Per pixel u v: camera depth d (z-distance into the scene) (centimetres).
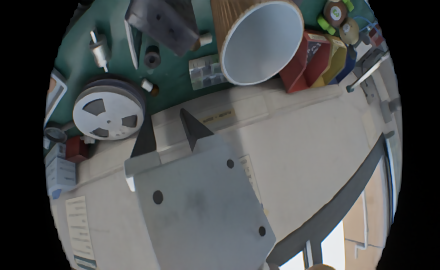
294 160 34.6
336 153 36.3
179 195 6.6
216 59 23.9
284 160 34.4
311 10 17.3
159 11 5.5
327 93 37.9
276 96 35.0
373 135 41.2
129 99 19.6
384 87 60.6
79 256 20.3
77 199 25.5
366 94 45.4
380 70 64.1
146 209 5.4
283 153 34.8
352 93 45.1
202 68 23.7
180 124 31.2
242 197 8.5
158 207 5.7
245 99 33.9
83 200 26.0
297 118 37.7
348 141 38.1
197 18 16.2
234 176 9.1
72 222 22.9
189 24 7.3
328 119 39.1
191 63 22.8
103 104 16.9
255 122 35.5
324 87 38.4
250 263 6.4
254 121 34.4
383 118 47.4
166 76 24.0
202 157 8.6
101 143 31.3
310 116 38.4
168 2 5.6
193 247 5.6
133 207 28.6
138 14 5.0
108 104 17.4
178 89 29.0
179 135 30.6
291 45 12.5
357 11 14.3
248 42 16.9
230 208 7.7
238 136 34.9
